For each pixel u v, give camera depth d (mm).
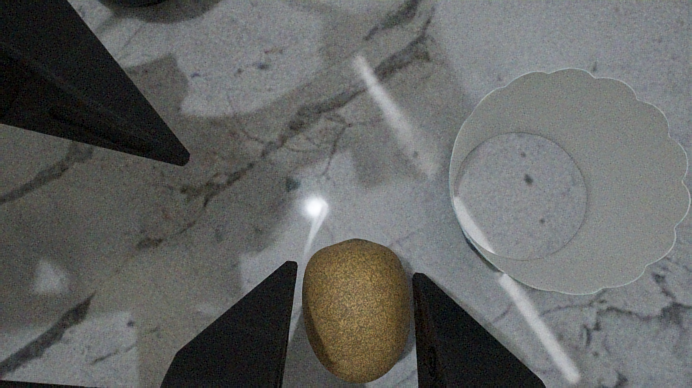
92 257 197
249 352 110
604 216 166
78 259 197
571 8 193
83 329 192
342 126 195
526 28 193
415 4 200
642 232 143
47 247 199
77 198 201
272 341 114
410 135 191
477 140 180
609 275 138
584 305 175
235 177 196
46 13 102
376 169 190
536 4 194
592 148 169
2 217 203
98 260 196
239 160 197
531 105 163
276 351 111
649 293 173
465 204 185
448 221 184
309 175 193
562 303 176
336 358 139
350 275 139
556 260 169
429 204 186
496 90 141
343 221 188
